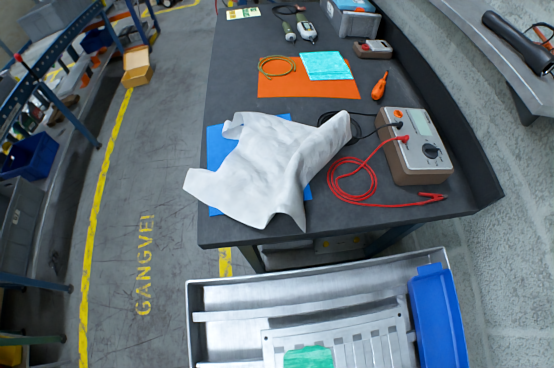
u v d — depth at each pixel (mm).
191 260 1323
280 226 466
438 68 557
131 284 1263
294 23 783
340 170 514
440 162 448
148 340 1144
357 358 358
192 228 1396
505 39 235
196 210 1440
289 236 464
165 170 1557
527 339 346
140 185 1517
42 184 1193
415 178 464
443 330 373
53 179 1204
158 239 1370
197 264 1314
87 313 1182
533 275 347
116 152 1640
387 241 869
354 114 580
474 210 477
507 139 388
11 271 866
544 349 300
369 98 606
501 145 408
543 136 299
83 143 1702
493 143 430
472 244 541
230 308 447
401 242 956
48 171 1213
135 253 1335
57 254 1323
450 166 445
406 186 499
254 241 469
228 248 1349
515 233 396
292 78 635
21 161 1229
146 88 1929
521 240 380
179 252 1340
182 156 1598
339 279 466
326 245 1105
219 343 420
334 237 1152
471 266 546
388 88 628
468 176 498
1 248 822
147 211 1441
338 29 735
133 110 1817
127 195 1489
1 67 1053
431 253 470
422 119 495
